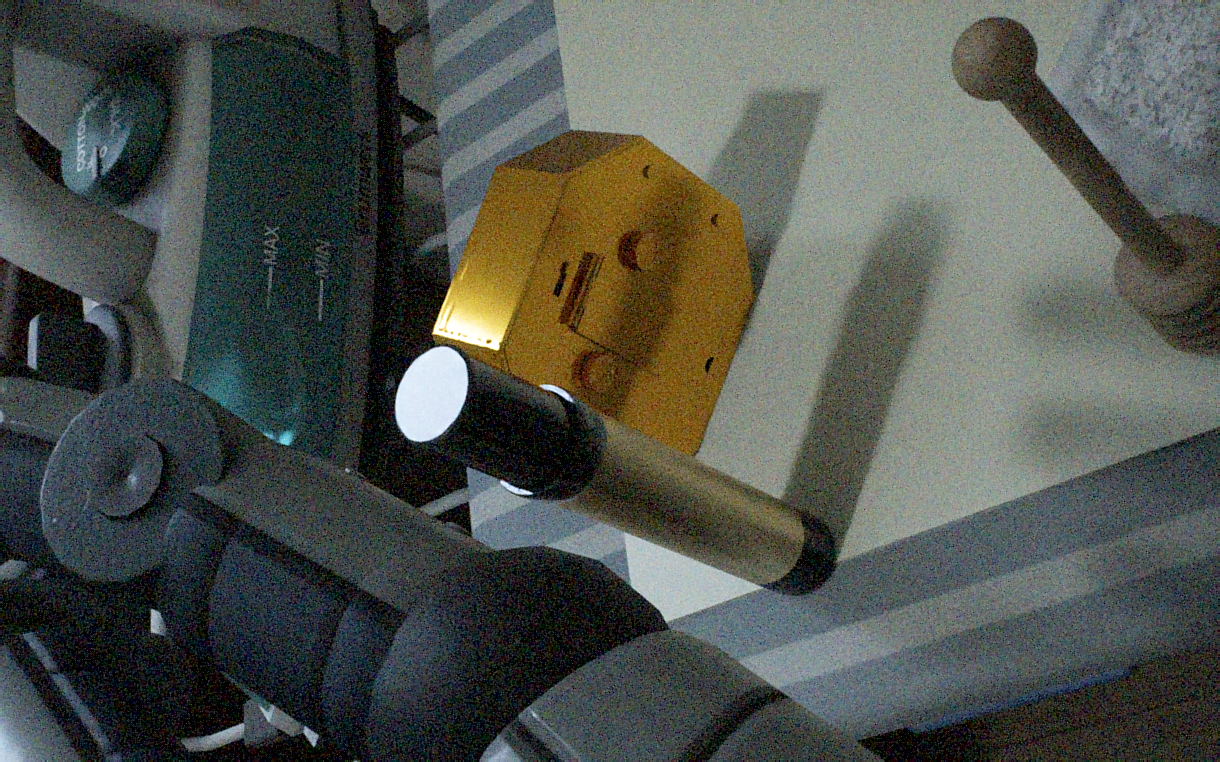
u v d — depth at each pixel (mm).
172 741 111
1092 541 301
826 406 350
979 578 314
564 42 449
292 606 101
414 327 895
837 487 342
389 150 507
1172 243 272
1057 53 336
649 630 97
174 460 110
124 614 141
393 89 518
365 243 485
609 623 95
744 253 366
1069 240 321
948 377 331
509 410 256
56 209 432
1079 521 303
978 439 322
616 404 347
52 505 113
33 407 120
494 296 323
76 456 114
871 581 331
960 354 331
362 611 99
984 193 338
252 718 480
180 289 446
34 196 428
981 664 310
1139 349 304
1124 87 307
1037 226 327
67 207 436
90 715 110
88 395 122
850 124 369
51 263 438
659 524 293
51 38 476
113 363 429
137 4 468
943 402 330
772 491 353
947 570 320
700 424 370
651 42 424
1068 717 1159
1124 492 299
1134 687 1132
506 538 409
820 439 349
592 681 89
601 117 429
